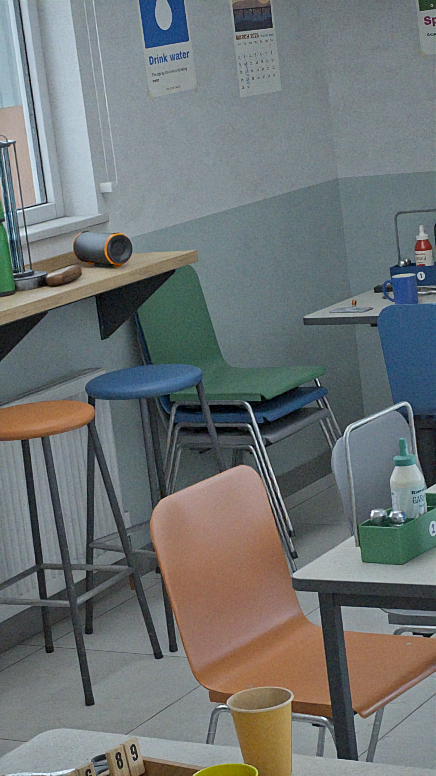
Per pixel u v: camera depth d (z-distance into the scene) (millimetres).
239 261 7002
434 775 2619
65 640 5882
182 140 6694
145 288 6171
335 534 6670
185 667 5501
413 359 6127
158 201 6568
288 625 4217
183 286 6590
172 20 6644
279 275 7238
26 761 2855
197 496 4074
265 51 7160
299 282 7362
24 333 5604
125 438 6398
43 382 6030
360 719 4940
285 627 4208
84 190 6287
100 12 6294
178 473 6661
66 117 6260
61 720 5202
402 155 7457
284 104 7276
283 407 6279
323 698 3812
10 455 5729
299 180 7367
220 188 6897
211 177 6848
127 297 6215
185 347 6529
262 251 7136
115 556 6171
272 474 6170
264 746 2643
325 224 7534
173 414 6334
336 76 7527
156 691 5334
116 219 6363
